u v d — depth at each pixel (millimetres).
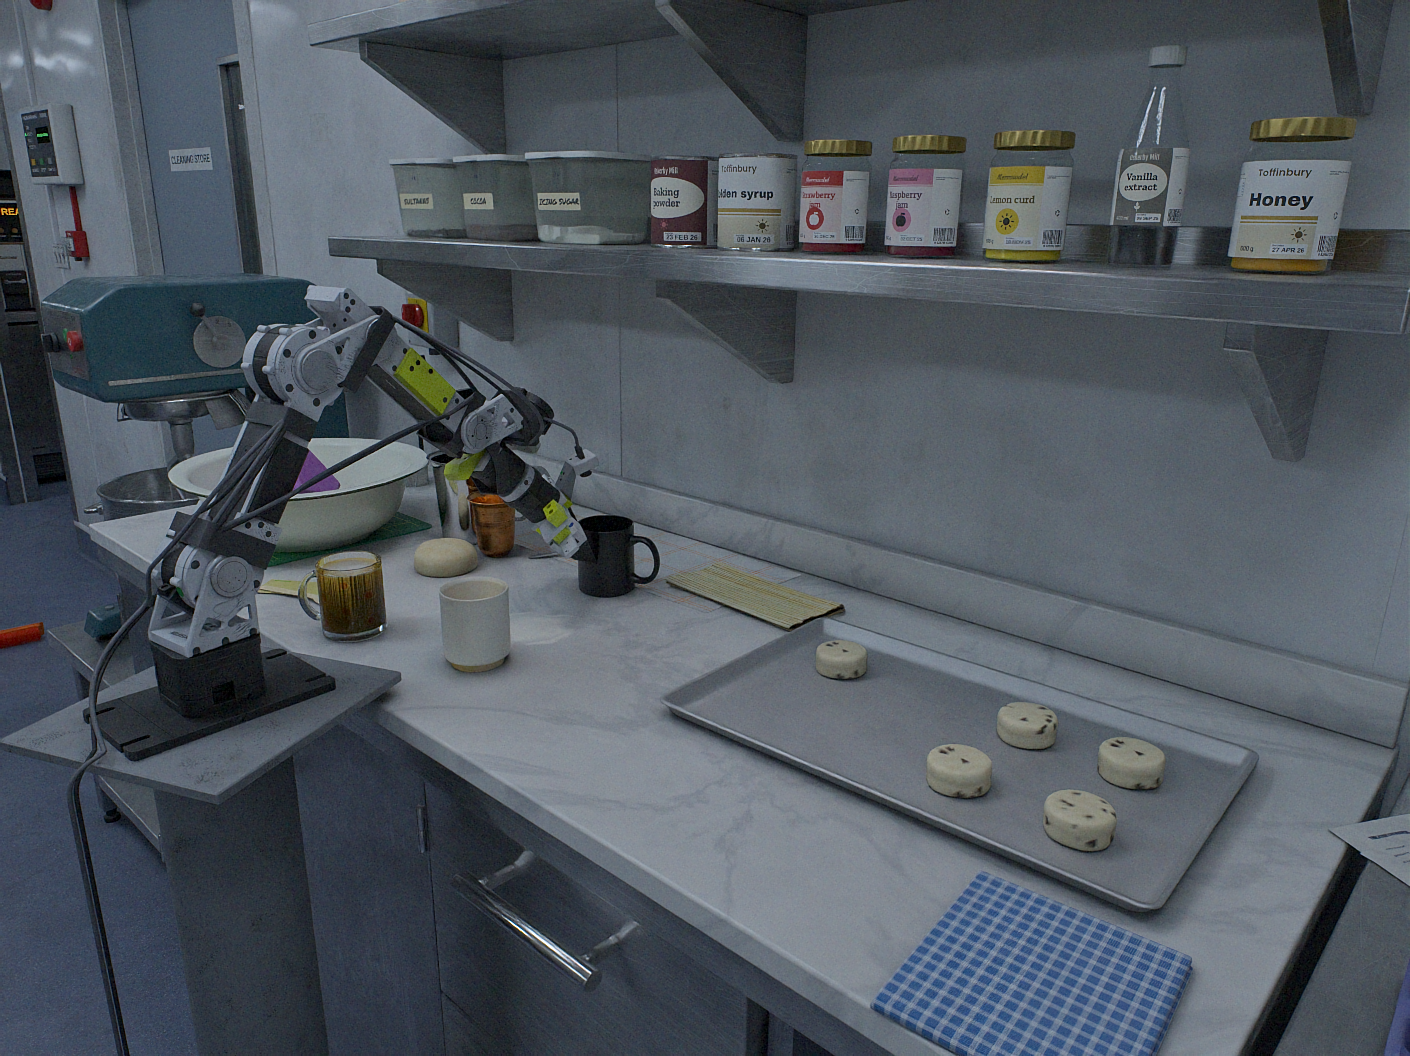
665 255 1232
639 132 1623
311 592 1428
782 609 1373
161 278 2054
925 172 1097
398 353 1127
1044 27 1161
